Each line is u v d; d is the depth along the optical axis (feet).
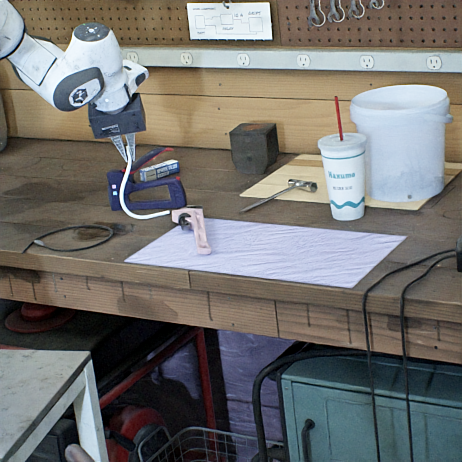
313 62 9.559
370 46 9.373
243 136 9.590
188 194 9.387
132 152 8.864
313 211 8.729
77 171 10.265
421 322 7.294
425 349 7.345
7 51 7.473
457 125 9.247
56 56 8.081
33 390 7.396
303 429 8.375
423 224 8.254
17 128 11.437
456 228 8.120
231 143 9.651
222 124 10.292
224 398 11.364
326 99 9.724
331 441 8.410
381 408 8.108
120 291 8.392
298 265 7.821
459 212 8.387
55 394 7.326
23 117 11.354
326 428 8.386
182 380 11.506
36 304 10.027
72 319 9.979
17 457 6.871
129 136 8.743
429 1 9.015
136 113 8.486
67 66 7.974
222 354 11.169
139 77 8.444
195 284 7.951
